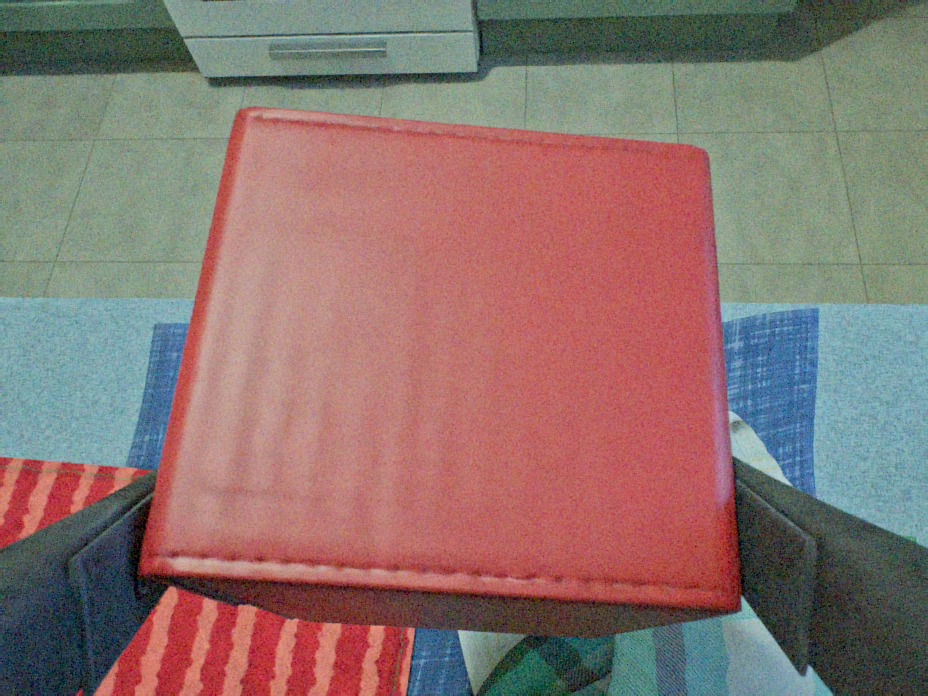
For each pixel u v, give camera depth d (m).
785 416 0.354
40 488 0.363
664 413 0.114
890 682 0.077
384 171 0.127
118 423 0.377
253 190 0.123
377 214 0.123
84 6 1.507
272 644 0.325
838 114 1.521
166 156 1.601
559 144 0.131
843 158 1.475
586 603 0.108
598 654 0.294
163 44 1.675
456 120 1.585
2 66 1.750
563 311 0.119
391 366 0.114
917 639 0.074
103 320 0.403
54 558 0.090
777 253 1.398
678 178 0.130
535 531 0.106
